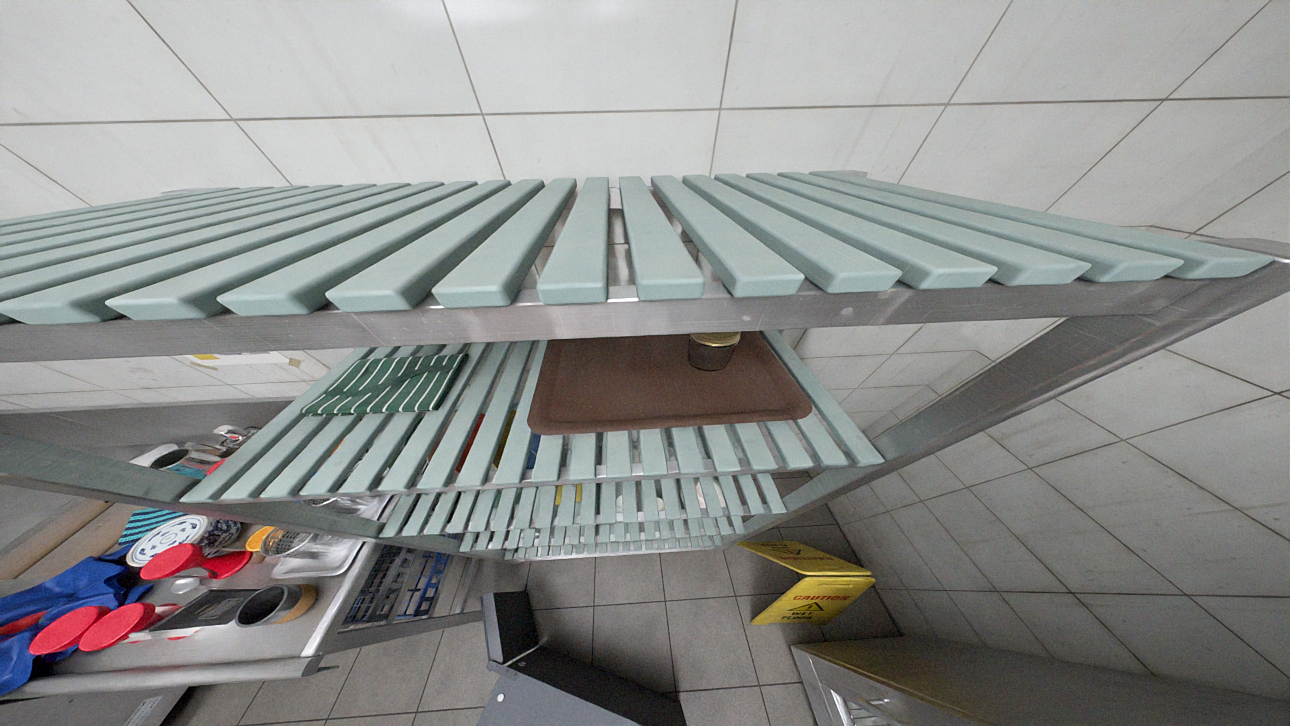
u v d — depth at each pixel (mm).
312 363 738
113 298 129
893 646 940
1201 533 526
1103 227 185
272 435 427
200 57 323
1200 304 164
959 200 256
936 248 160
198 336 152
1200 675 538
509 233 199
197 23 304
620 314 155
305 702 1054
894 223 207
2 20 296
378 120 373
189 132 372
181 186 419
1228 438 496
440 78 346
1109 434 620
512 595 1130
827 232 207
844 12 322
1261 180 455
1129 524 603
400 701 1051
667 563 1369
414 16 308
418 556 907
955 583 952
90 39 309
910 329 757
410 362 538
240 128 372
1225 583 508
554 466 380
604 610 1240
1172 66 372
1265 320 460
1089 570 663
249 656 582
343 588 650
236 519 426
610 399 453
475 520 639
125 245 200
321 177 419
